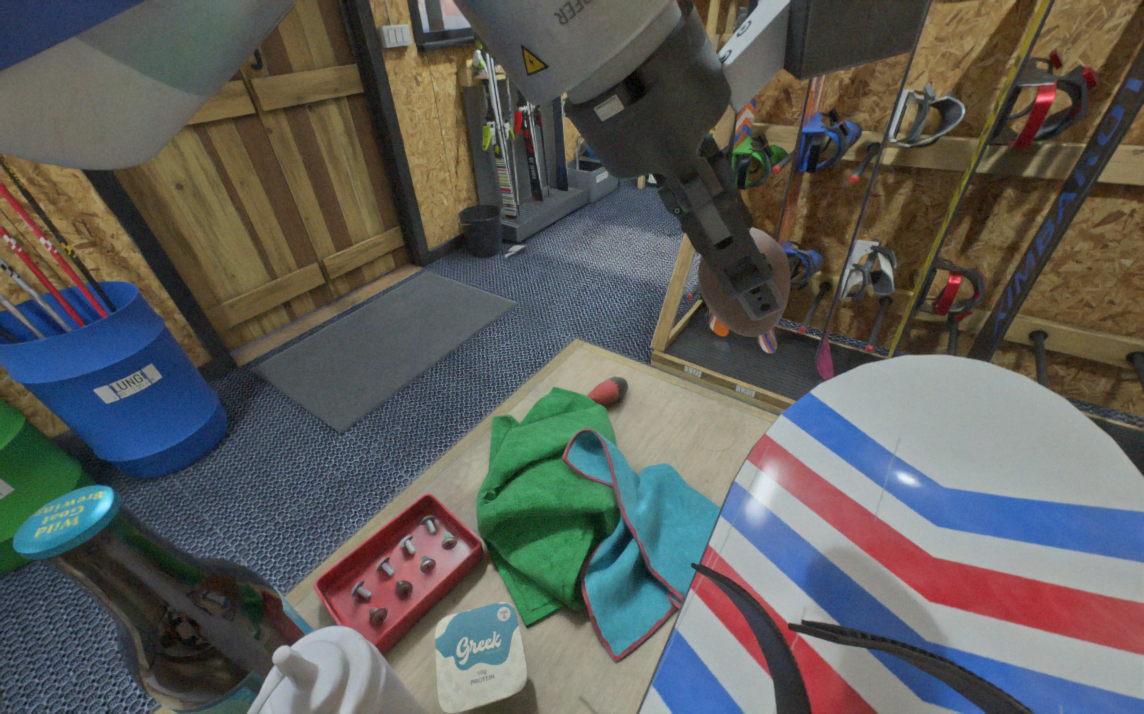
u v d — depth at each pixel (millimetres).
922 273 1535
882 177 1622
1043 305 1556
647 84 206
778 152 1661
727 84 224
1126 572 337
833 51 197
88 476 1590
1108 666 298
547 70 197
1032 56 1299
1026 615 321
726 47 232
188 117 121
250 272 2190
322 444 1756
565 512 427
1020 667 298
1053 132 1175
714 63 215
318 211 2354
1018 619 319
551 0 175
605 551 420
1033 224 1467
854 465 417
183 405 1610
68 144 98
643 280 2607
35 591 1362
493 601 416
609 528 439
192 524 1508
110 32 88
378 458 1687
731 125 1740
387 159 2511
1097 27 1217
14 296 1545
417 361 2109
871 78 1506
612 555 431
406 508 469
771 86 1674
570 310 2408
